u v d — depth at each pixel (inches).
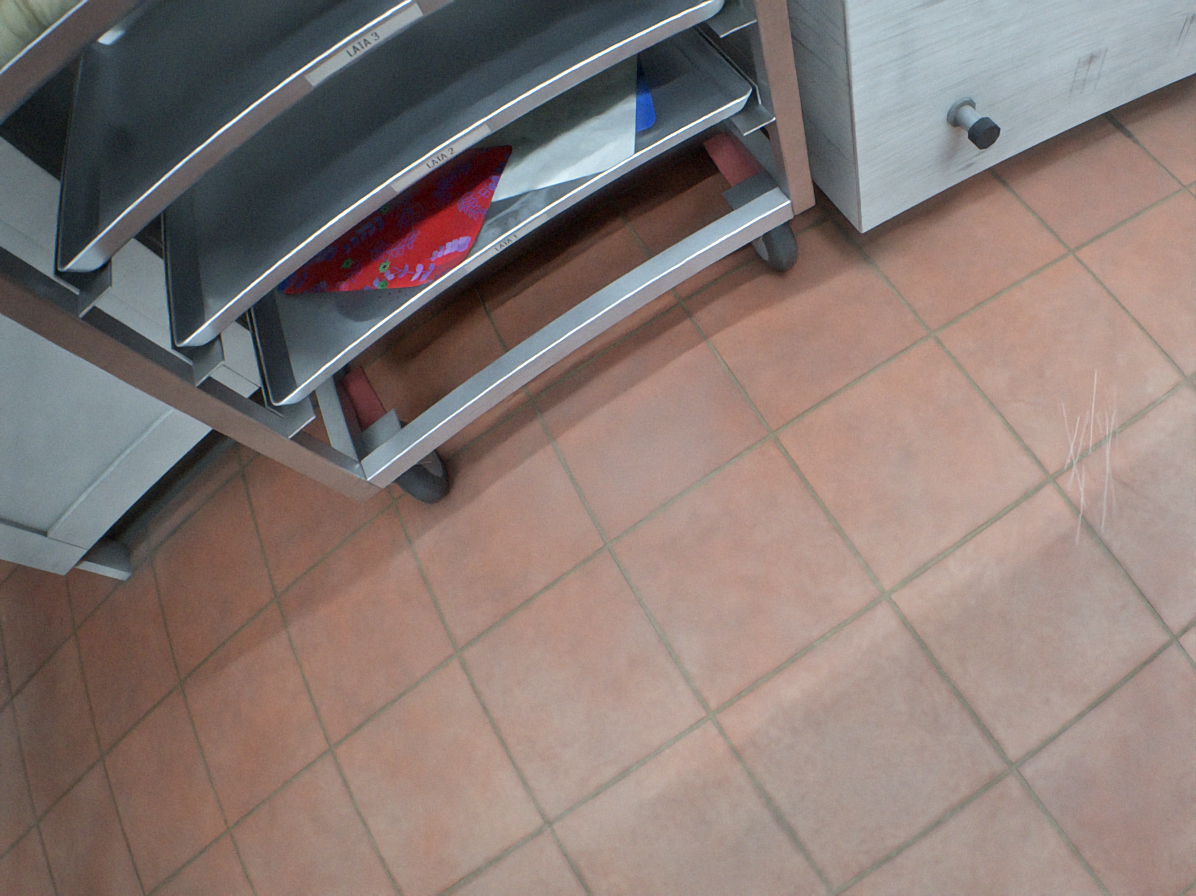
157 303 18.22
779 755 25.09
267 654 25.34
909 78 21.95
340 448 22.03
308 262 19.26
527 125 20.74
